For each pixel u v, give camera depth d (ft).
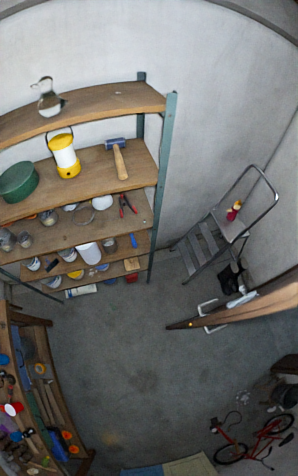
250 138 3.202
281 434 2.827
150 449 3.420
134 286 6.365
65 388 4.443
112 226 3.097
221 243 7.328
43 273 3.680
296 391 3.236
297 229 3.703
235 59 1.601
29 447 1.449
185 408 4.339
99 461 2.911
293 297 0.769
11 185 1.841
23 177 1.904
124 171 2.145
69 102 1.402
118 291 6.250
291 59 1.359
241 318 1.326
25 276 3.605
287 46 1.120
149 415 4.200
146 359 5.199
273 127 2.961
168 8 0.855
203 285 6.474
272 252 4.816
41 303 5.809
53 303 5.861
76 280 4.807
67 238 2.951
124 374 4.912
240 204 4.173
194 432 3.804
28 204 1.978
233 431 3.664
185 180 3.989
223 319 1.653
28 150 2.189
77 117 1.212
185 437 3.703
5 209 1.936
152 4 0.786
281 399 3.108
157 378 4.892
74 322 5.622
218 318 1.770
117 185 2.144
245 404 4.243
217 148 3.323
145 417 4.155
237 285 6.316
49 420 3.190
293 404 2.889
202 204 5.082
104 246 3.721
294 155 3.150
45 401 3.538
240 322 5.822
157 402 4.460
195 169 3.747
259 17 0.657
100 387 4.619
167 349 5.383
